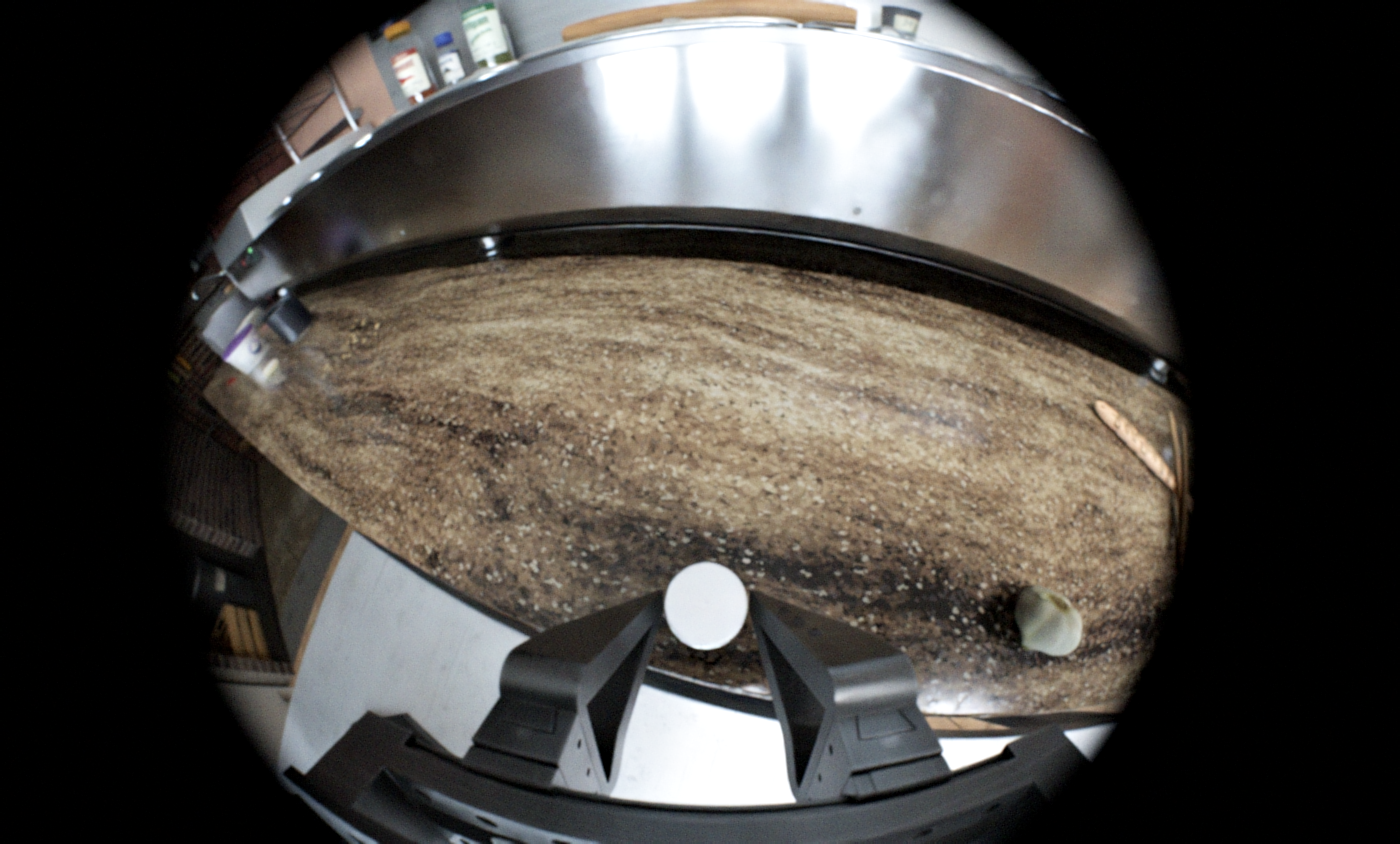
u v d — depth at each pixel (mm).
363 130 487
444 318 357
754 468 218
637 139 222
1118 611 121
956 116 133
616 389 263
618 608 103
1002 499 184
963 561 169
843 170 203
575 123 215
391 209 310
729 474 218
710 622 102
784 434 229
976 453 204
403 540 212
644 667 103
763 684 154
